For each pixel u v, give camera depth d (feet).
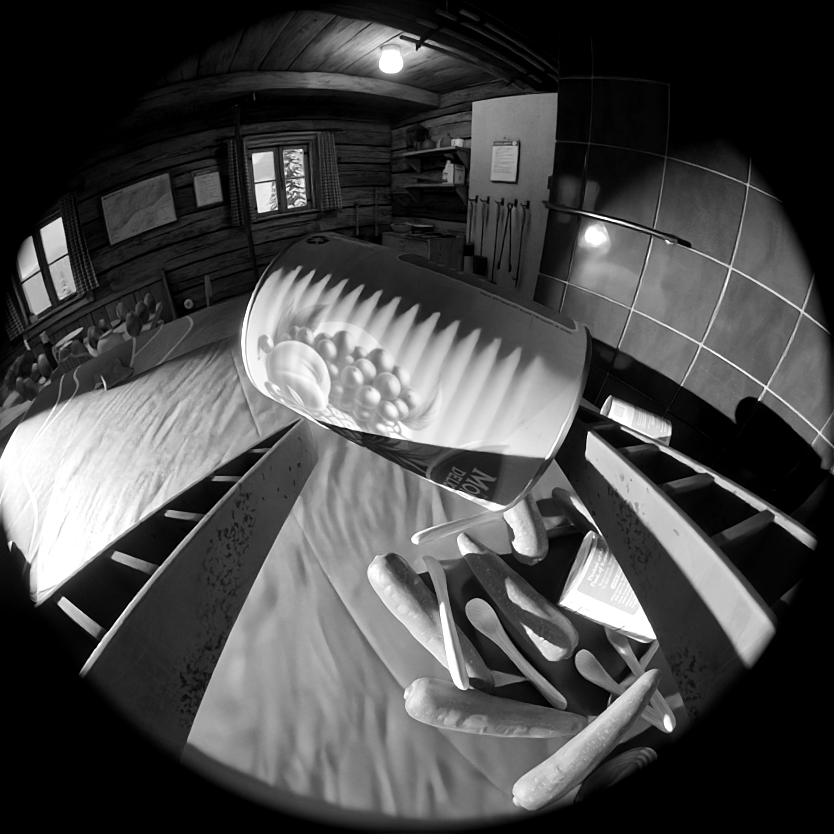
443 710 0.464
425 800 0.318
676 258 1.620
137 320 3.295
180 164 4.440
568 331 0.248
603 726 0.359
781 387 1.159
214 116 4.082
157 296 5.820
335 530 0.985
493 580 0.762
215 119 4.152
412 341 0.244
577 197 2.058
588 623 0.694
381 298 0.252
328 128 6.073
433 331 0.242
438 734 0.483
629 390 2.480
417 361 0.243
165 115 3.086
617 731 0.329
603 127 1.470
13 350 3.056
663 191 1.421
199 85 2.383
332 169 6.652
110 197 3.577
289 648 0.656
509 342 0.236
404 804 0.307
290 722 0.479
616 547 0.171
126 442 1.250
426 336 0.242
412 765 0.409
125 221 4.238
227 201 5.831
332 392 0.276
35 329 3.472
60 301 3.932
